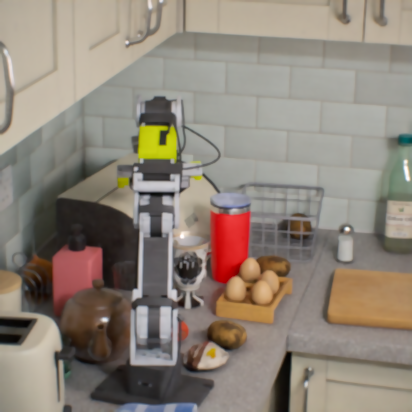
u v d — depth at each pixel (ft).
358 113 9.256
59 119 9.234
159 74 9.517
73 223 8.322
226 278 8.453
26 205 8.718
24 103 5.621
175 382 6.861
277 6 8.074
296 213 9.408
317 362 7.894
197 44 9.371
